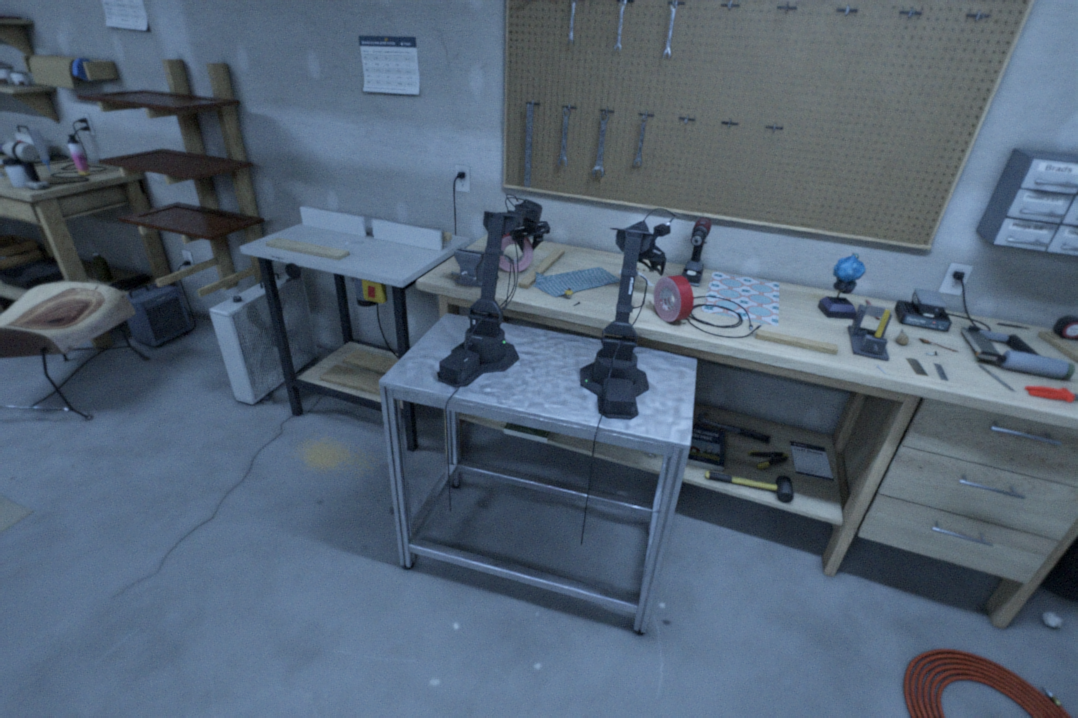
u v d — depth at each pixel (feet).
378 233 8.073
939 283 6.695
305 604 6.248
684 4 6.213
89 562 6.576
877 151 6.226
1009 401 5.082
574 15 6.663
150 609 6.104
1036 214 5.480
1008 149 5.884
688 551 7.157
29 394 9.296
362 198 9.060
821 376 5.784
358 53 7.935
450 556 6.357
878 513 6.214
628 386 5.139
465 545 7.063
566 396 5.264
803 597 6.651
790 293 7.000
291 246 7.550
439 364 5.308
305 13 7.937
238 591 6.346
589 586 6.102
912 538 6.209
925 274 6.703
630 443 4.901
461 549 7.006
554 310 6.284
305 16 7.958
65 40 9.719
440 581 6.591
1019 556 5.865
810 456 7.622
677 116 6.777
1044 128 5.705
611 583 6.685
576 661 5.840
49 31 9.752
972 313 6.719
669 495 5.087
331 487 7.813
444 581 6.594
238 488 7.709
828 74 6.059
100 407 9.093
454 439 7.434
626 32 6.553
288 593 6.356
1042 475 5.399
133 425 8.747
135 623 5.958
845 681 5.800
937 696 5.677
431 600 6.370
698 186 7.066
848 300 6.485
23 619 5.934
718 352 5.819
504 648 5.923
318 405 9.432
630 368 5.282
